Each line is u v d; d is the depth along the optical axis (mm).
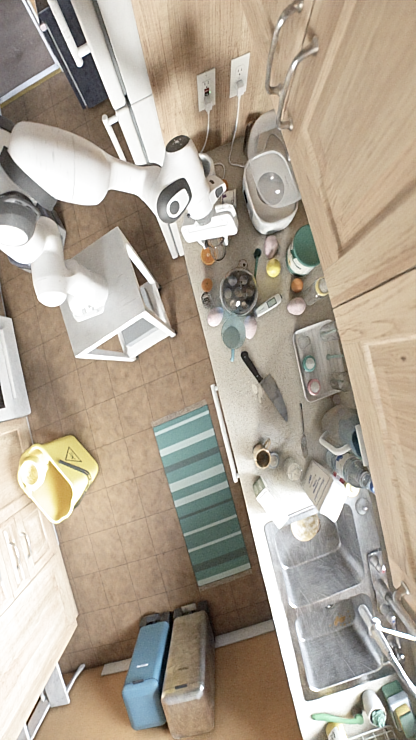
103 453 2002
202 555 1932
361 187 332
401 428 372
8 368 1842
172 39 603
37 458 1587
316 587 1030
